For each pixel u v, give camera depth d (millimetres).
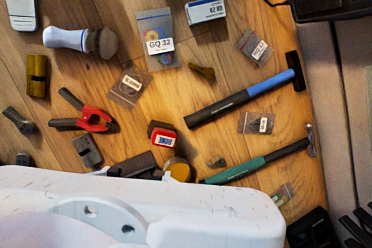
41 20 372
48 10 371
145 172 473
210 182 499
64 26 383
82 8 384
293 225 603
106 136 441
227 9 444
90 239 60
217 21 444
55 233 57
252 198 146
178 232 95
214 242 95
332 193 582
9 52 370
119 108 435
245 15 455
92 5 387
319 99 500
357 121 416
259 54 466
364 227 538
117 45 411
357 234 402
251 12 457
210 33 446
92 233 63
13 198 123
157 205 130
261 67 488
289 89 516
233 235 95
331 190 582
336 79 429
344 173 507
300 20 362
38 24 369
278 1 465
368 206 437
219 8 416
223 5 416
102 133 438
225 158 515
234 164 524
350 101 415
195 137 486
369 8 253
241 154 522
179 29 431
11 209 109
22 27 355
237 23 455
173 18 424
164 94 450
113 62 415
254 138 522
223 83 475
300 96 527
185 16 428
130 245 62
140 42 419
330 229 610
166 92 450
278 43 485
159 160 478
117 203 105
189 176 477
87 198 103
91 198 103
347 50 377
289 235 583
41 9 368
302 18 357
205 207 132
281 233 101
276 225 104
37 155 417
